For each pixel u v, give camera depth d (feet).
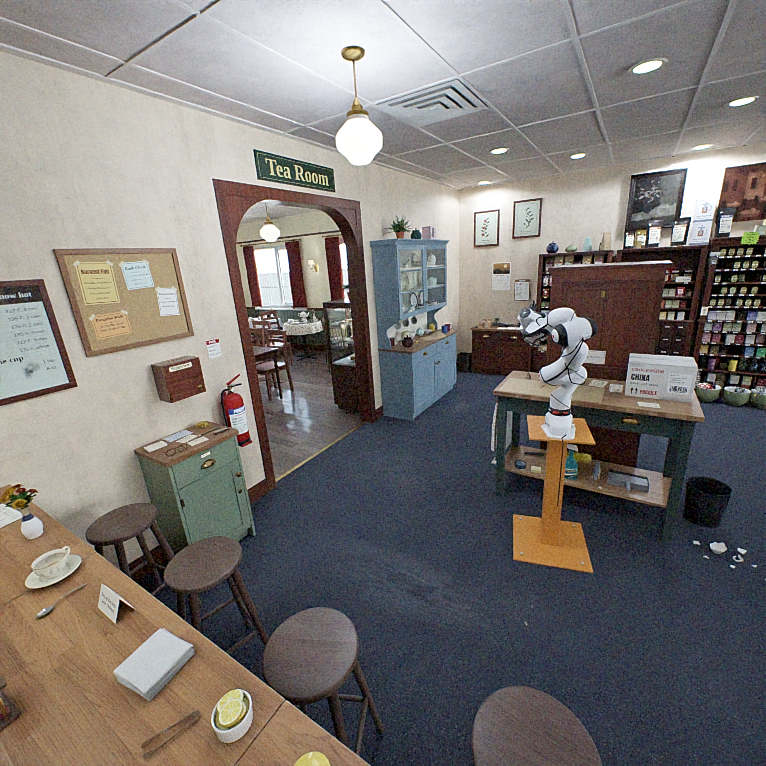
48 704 2.861
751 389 15.148
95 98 6.477
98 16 4.943
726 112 10.210
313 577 7.720
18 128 5.733
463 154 12.795
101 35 5.334
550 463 7.573
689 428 7.251
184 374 7.881
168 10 4.913
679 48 6.682
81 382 6.759
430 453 12.319
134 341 7.386
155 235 7.521
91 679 3.020
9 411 6.001
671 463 8.870
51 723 2.737
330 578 7.669
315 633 4.216
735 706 5.157
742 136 12.716
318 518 9.504
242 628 6.719
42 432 6.376
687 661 5.746
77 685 2.982
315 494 10.505
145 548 7.119
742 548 7.775
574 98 8.623
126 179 6.995
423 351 14.786
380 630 6.526
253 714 2.715
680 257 15.545
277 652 4.029
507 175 16.633
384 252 13.399
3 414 5.946
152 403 7.830
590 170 16.371
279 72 6.655
